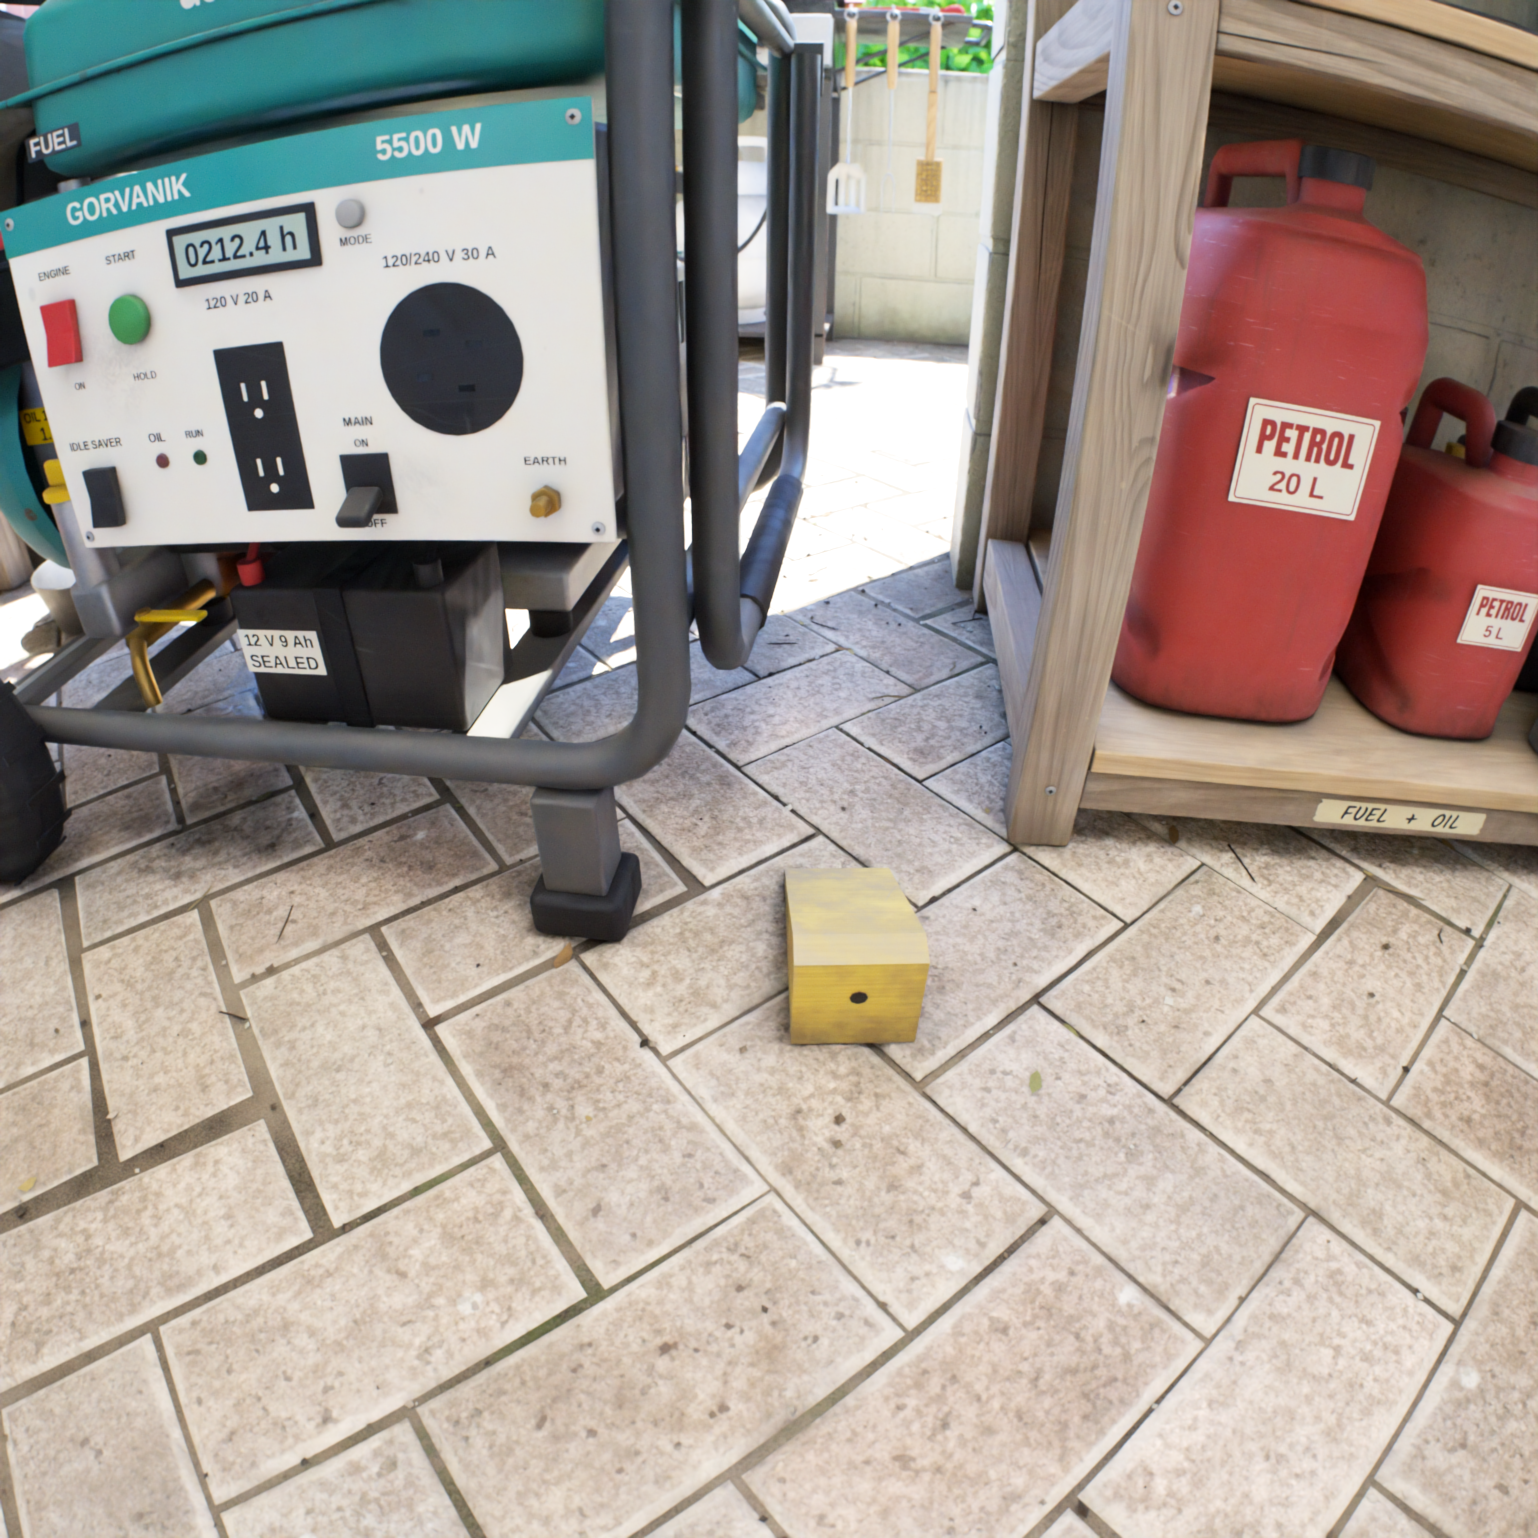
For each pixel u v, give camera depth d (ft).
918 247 7.342
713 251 1.194
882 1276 1.290
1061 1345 1.185
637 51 0.954
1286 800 1.962
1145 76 1.167
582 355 1.216
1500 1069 1.526
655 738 1.588
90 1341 1.094
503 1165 1.440
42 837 1.776
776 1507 1.014
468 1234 1.322
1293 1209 1.343
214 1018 1.641
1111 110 1.271
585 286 1.156
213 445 1.345
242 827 2.132
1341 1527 0.922
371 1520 0.951
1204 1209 1.355
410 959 1.804
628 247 1.113
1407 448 2.004
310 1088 1.530
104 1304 1.142
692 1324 1.222
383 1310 1.206
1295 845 2.117
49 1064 1.516
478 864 2.046
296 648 1.695
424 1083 1.558
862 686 2.704
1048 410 2.864
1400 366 1.503
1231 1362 1.137
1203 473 1.732
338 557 1.744
